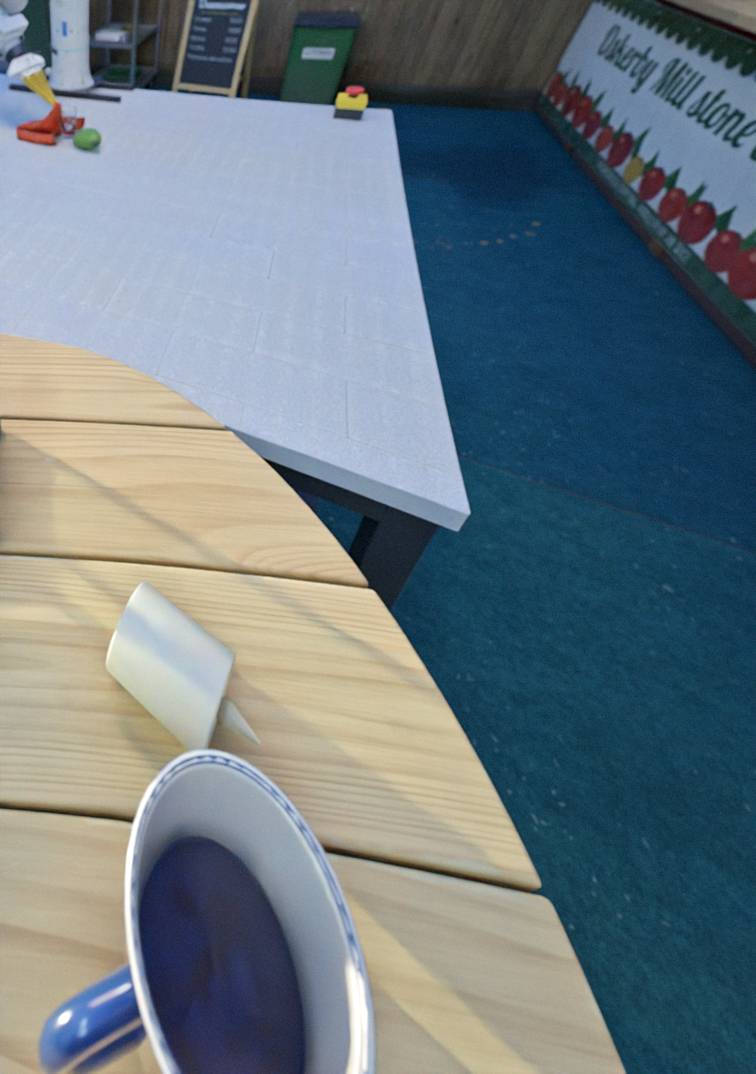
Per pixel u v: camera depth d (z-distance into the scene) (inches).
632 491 62.15
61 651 13.96
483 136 143.22
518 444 66.46
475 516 59.19
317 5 162.04
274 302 33.41
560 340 80.86
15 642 14.13
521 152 134.23
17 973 10.47
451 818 11.94
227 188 46.69
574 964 10.71
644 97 111.10
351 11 159.70
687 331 82.56
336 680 13.57
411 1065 9.89
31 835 11.64
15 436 19.07
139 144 55.75
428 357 29.50
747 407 71.69
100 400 20.32
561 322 84.02
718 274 84.65
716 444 67.27
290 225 41.17
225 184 47.36
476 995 10.40
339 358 29.40
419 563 55.19
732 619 52.79
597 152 120.73
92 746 12.61
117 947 10.64
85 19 66.19
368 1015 7.84
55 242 39.81
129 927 8.31
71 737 12.73
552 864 40.64
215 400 27.00
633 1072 35.08
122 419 19.59
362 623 14.50
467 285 91.52
